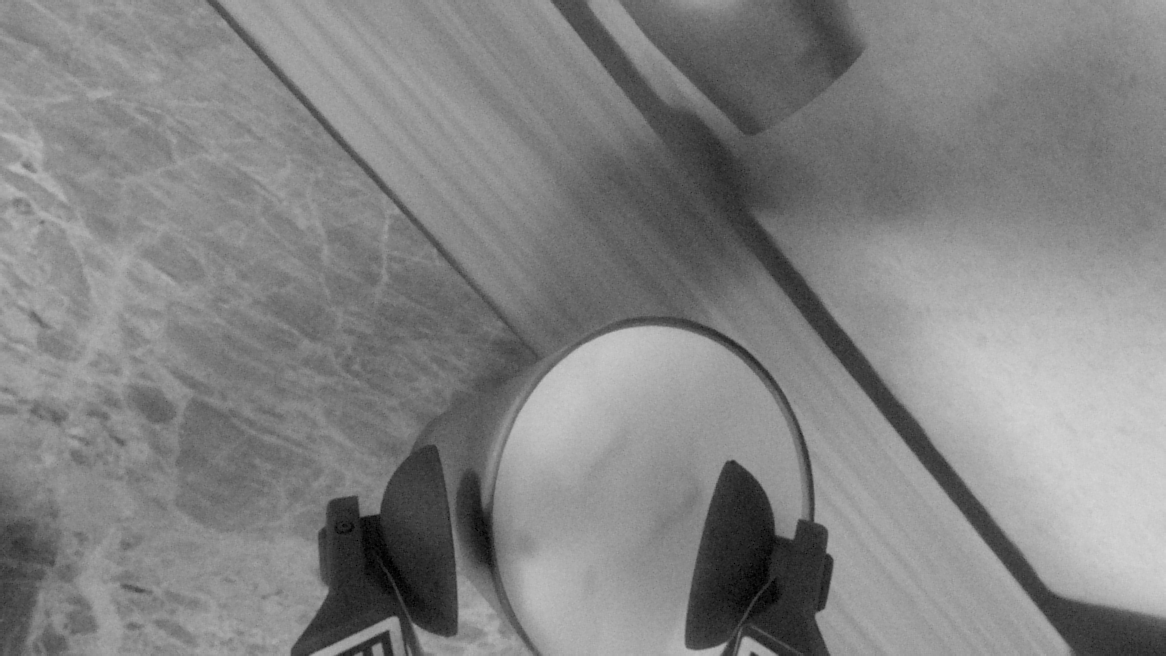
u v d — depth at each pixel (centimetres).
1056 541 45.1
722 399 21.0
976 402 41.1
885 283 39.2
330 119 30.4
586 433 19.2
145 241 27.0
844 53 17.5
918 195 34.2
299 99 30.0
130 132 27.2
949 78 29.6
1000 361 38.0
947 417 43.4
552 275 33.8
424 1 32.5
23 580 24.8
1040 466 41.5
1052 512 43.5
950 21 28.1
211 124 28.3
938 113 30.9
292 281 28.9
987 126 30.0
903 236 36.3
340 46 30.8
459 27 33.0
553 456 18.8
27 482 25.0
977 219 33.2
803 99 17.6
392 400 30.1
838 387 39.9
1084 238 30.7
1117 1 24.4
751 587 16.9
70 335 25.9
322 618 14.7
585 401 19.3
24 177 25.7
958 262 35.4
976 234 33.7
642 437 19.9
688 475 20.4
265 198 28.8
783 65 17.3
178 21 28.1
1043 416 38.8
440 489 16.9
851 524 39.5
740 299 37.9
